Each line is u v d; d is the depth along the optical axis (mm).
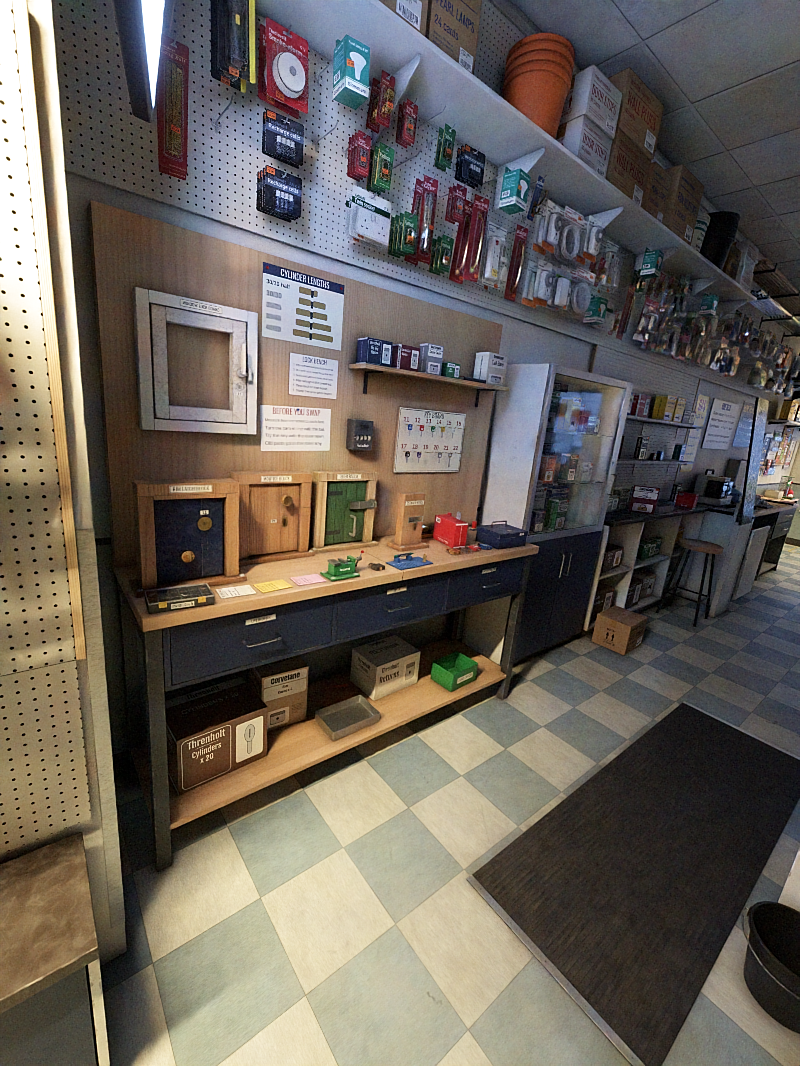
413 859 1581
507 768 2039
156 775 1373
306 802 1767
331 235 1760
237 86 1354
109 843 1138
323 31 1478
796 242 4073
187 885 1429
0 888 930
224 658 1413
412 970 1266
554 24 2105
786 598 4724
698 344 3725
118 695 1721
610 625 3228
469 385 2190
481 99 1722
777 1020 1228
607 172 2269
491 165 2143
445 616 2813
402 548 2007
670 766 2142
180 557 1406
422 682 2345
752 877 1630
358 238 1716
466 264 2009
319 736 1894
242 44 1287
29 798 983
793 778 2140
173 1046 1075
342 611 1658
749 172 3101
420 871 1542
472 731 2258
